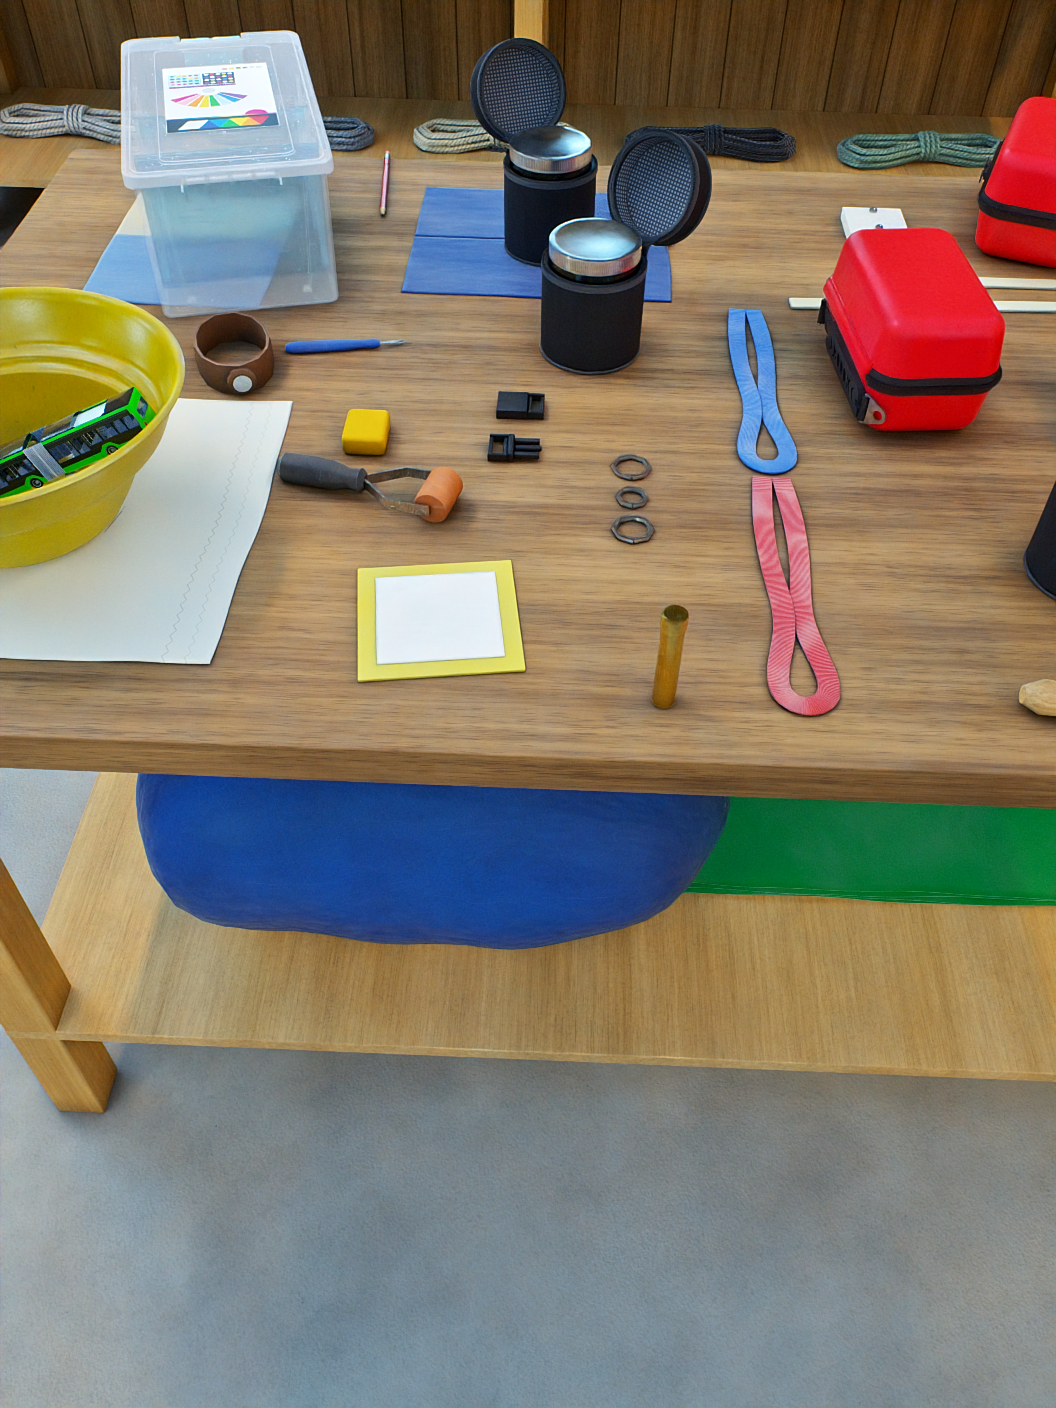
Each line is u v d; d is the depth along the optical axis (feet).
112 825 5.029
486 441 3.715
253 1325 4.392
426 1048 4.377
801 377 3.987
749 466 3.630
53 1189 4.713
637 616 3.190
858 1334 4.403
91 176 4.924
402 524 3.435
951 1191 4.762
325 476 3.480
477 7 9.951
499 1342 4.366
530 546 3.378
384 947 4.653
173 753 2.900
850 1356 4.353
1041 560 3.250
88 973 4.557
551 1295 4.477
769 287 4.391
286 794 4.028
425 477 3.515
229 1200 4.695
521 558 3.342
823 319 4.091
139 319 3.373
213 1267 4.526
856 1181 4.783
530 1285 4.500
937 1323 4.433
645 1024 4.449
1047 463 3.682
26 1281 4.482
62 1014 4.440
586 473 3.612
